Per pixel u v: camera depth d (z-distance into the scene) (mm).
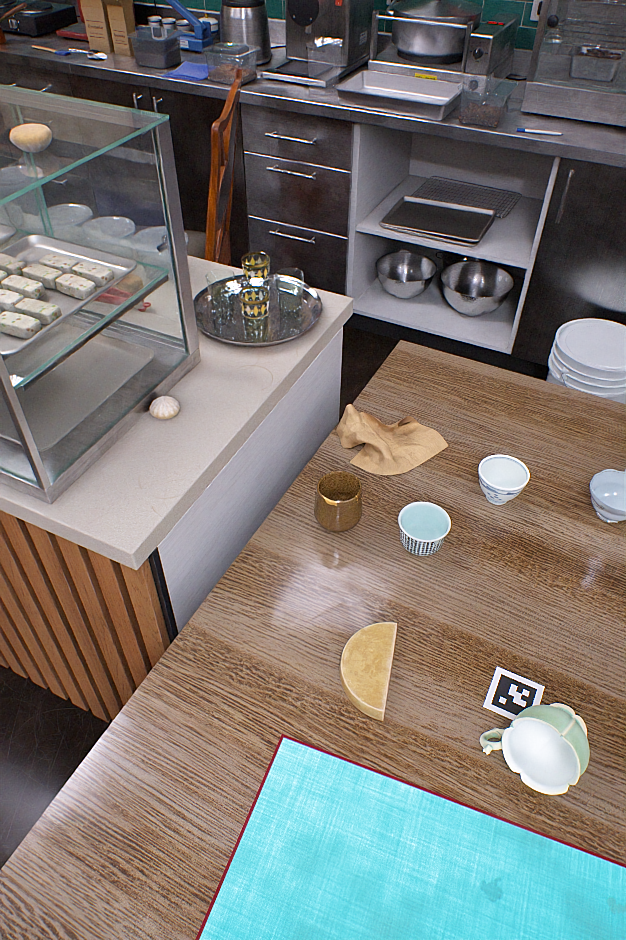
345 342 2873
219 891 750
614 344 2238
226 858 776
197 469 1047
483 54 2219
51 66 2696
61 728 1676
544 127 2152
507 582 1053
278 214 2693
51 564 1129
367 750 866
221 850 782
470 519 1144
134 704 908
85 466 1037
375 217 2662
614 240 2190
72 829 797
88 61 2662
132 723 889
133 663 1252
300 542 1107
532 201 2776
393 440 1281
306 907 740
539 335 2518
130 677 1334
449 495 1184
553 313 2439
